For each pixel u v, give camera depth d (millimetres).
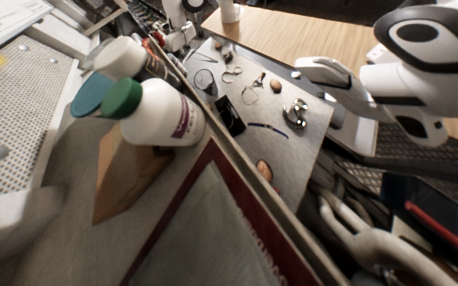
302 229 116
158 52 422
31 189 199
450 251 184
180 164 192
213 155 178
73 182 231
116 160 176
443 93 169
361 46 498
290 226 126
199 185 159
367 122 740
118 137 199
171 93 143
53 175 254
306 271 104
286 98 441
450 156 645
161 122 118
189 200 153
